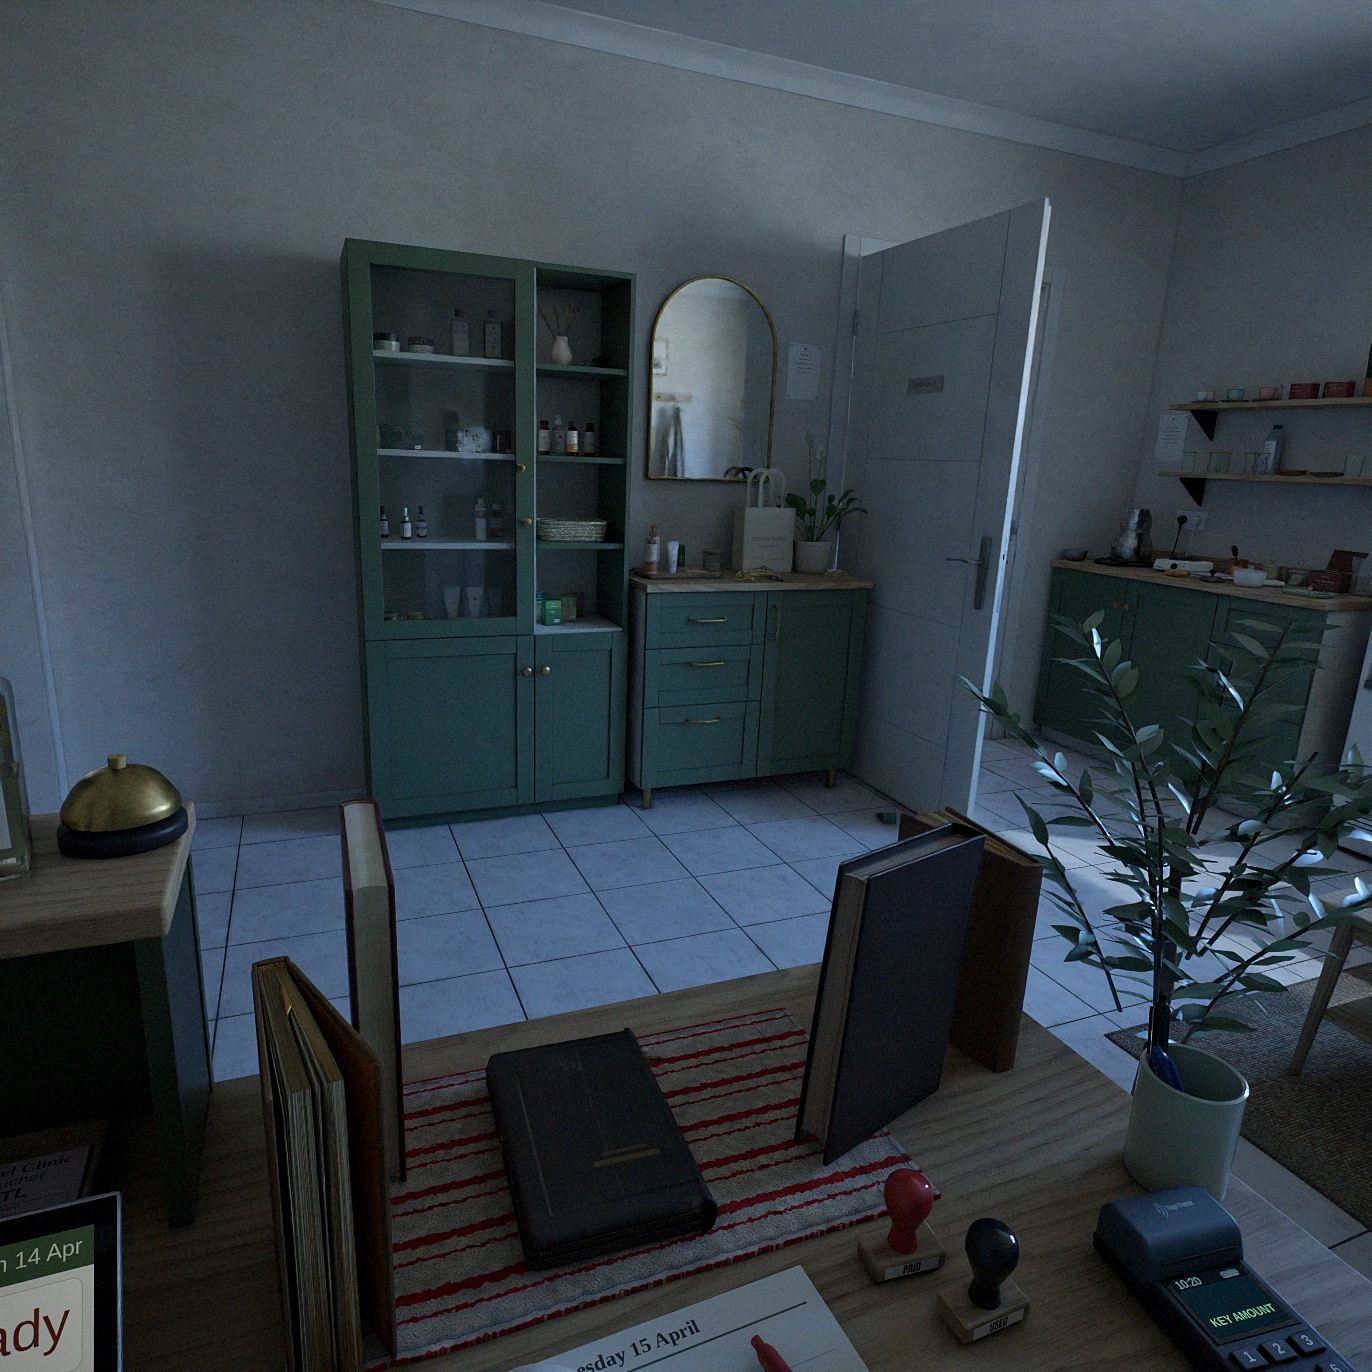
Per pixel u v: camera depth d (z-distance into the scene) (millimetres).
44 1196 631
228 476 2920
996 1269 555
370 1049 497
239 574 3002
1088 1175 706
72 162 2580
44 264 2612
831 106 3376
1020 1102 784
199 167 2695
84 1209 439
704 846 3079
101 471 2787
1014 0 2739
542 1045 778
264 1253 608
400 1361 537
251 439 2920
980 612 3044
